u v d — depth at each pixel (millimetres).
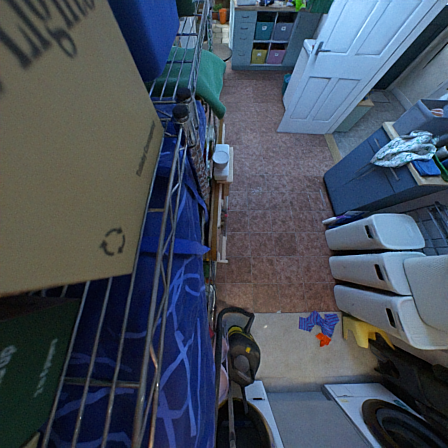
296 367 1212
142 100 124
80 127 69
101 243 84
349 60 1354
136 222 121
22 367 72
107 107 85
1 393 64
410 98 2453
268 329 1322
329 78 1524
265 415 893
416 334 810
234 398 976
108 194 89
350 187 1467
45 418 81
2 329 65
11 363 68
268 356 1245
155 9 189
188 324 195
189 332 191
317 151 2122
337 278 1436
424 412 890
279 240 1634
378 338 1277
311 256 1565
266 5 2121
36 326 79
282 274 1501
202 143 449
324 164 2031
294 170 1990
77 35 64
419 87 2324
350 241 1298
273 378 1187
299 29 2363
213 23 4072
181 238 232
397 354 1059
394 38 1181
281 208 1778
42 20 50
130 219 112
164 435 139
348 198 1493
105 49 81
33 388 76
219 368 655
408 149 962
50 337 86
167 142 325
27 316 75
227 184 623
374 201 1228
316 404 1004
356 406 963
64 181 62
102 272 84
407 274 916
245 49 2644
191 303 215
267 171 1984
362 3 1022
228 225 1704
